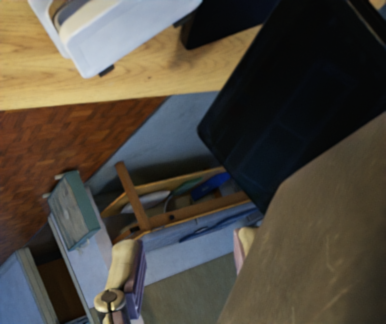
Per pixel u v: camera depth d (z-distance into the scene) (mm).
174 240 4338
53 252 6291
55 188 3507
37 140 2625
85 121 2637
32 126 2433
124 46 575
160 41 725
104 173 3745
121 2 491
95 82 768
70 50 532
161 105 2849
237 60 909
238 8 682
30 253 5264
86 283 4156
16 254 5248
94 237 3811
